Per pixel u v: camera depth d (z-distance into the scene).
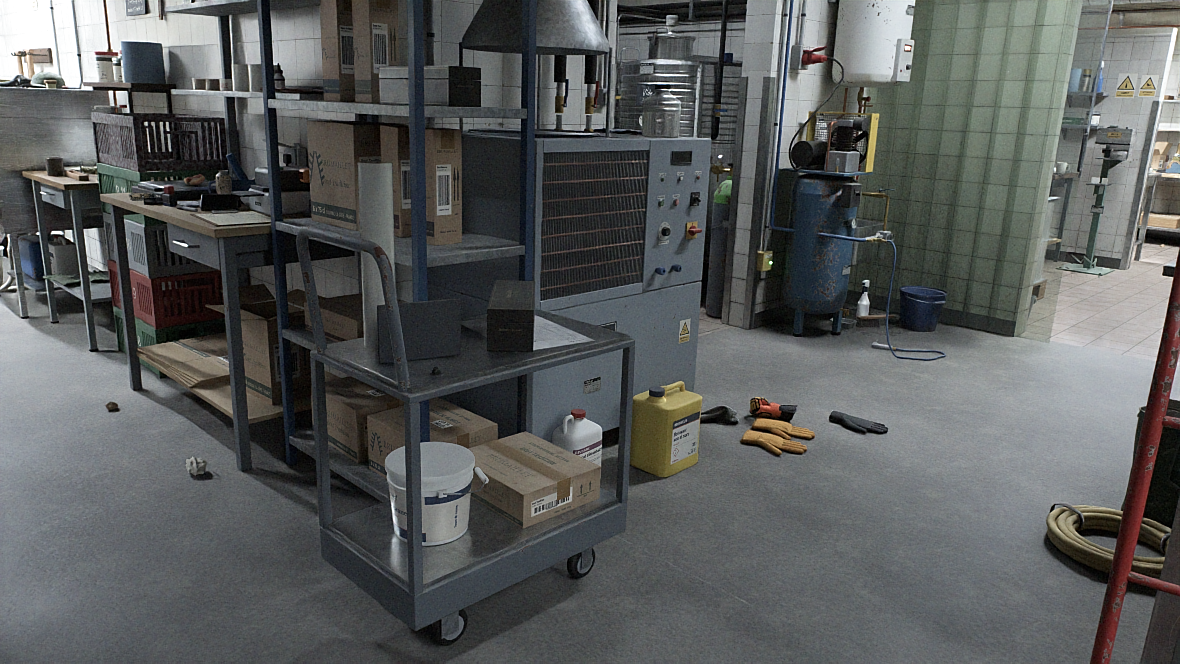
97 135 4.098
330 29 2.715
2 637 2.091
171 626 2.156
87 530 2.607
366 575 2.071
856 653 2.139
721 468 3.208
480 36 2.895
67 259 5.056
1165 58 7.258
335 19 2.686
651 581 2.432
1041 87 4.929
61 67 5.726
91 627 2.141
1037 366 4.657
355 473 2.783
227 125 3.887
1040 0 4.860
